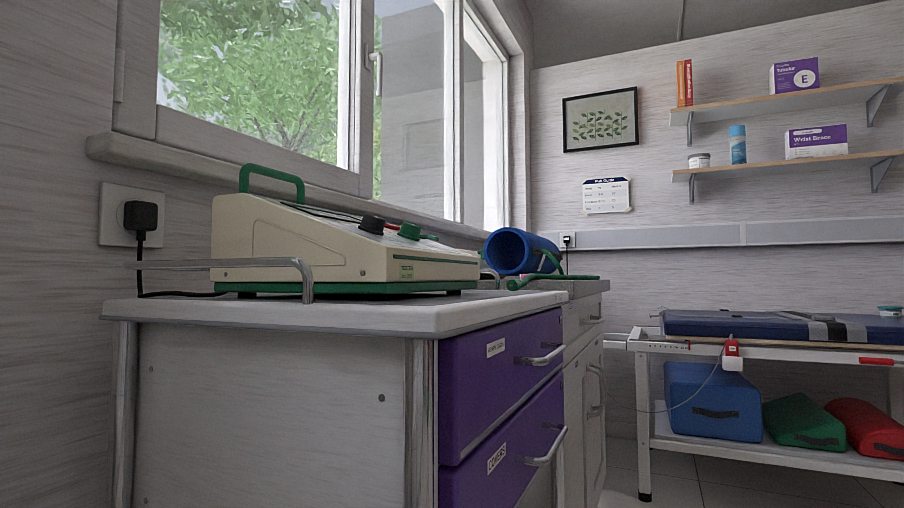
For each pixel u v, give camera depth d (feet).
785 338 5.110
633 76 8.218
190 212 2.355
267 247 1.680
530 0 8.868
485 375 1.498
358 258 1.509
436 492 1.266
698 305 7.577
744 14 9.352
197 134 2.632
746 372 7.244
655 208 7.937
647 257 7.944
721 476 6.376
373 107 4.441
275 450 1.480
